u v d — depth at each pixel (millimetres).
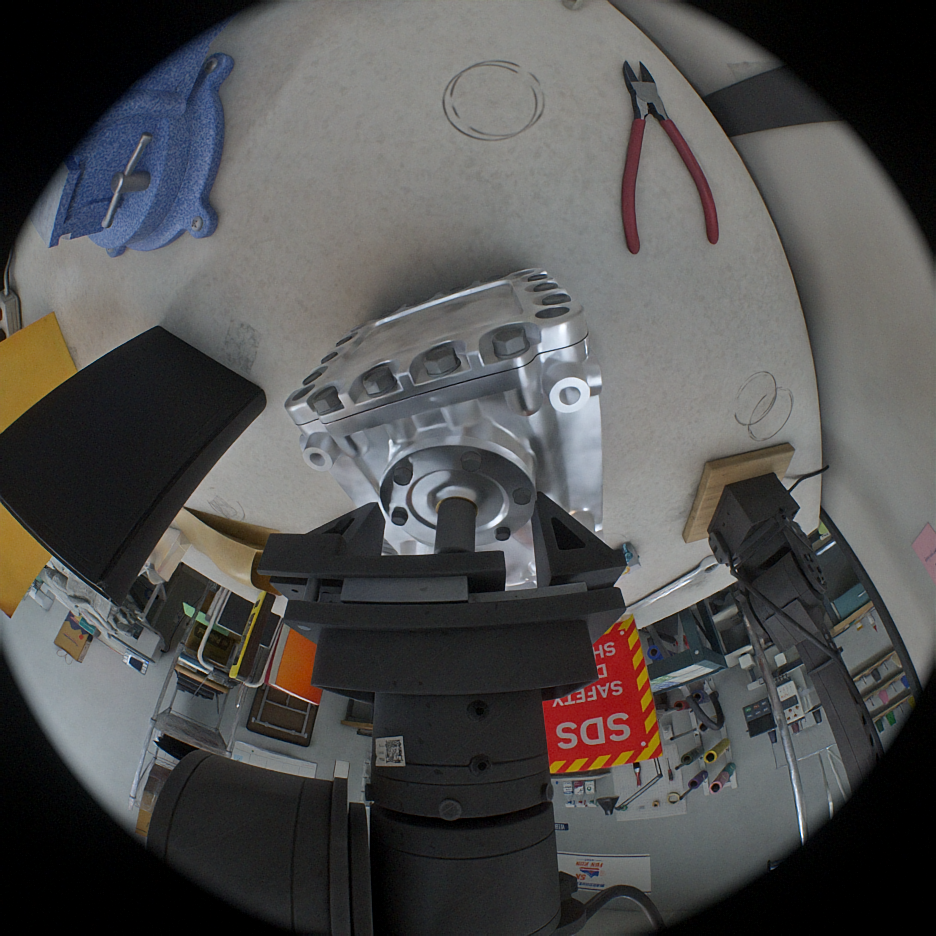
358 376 129
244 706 1833
